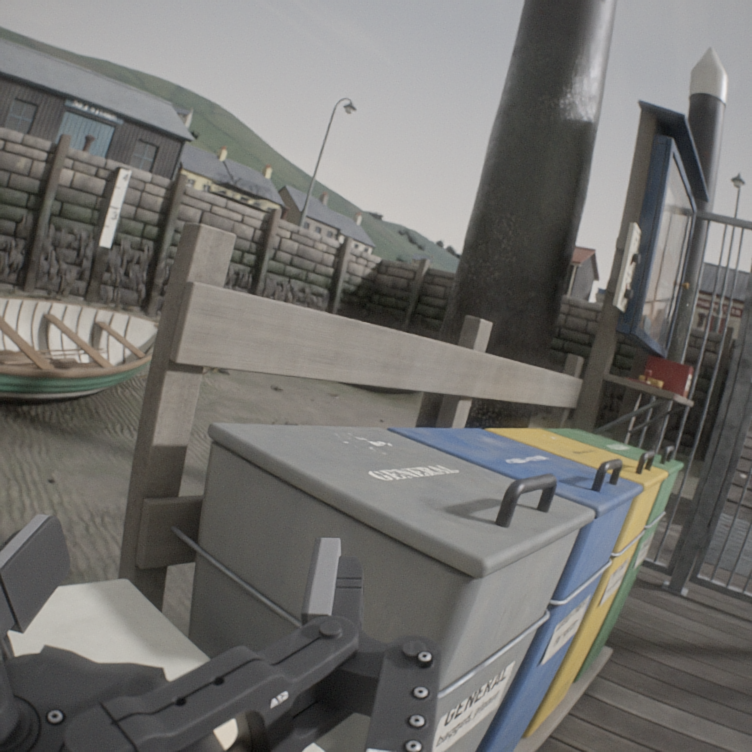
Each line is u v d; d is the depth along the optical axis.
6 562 0.133
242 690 0.095
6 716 0.076
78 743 0.073
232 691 0.094
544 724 1.252
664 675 1.662
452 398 1.293
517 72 1.992
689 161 2.163
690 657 1.821
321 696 0.120
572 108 1.916
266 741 0.102
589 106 1.945
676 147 2.099
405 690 0.103
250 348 0.760
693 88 4.855
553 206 1.947
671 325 2.542
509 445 1.128
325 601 0.132
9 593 0.130
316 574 0.143
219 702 0.091
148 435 0.697
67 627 0.476
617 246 1.913
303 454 0.661
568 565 0.797
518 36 2.035
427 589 0.500
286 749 0.107
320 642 0.116
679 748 1.224
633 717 1.382
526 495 0.739
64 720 0.086
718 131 4.763
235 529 0.654
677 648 1.891
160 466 0.710
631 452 1.568
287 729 0.106
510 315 1.981
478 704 0.647
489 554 0.484
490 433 1.227
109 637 0.490
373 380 0.989
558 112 1.913
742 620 2.261
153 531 0.701
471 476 0.773
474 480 0.754
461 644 0.512
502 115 2.032
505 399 1.432
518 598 0.610
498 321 1.982
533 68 1.938
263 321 0.765
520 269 1.962
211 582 0.681
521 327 1.988
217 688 0.095
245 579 0.642
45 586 0.151
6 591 0.129
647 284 1.928
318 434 0.786
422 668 0.109
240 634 0.647
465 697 0.596
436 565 0.497
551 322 2.053
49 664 0.100
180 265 0.683
